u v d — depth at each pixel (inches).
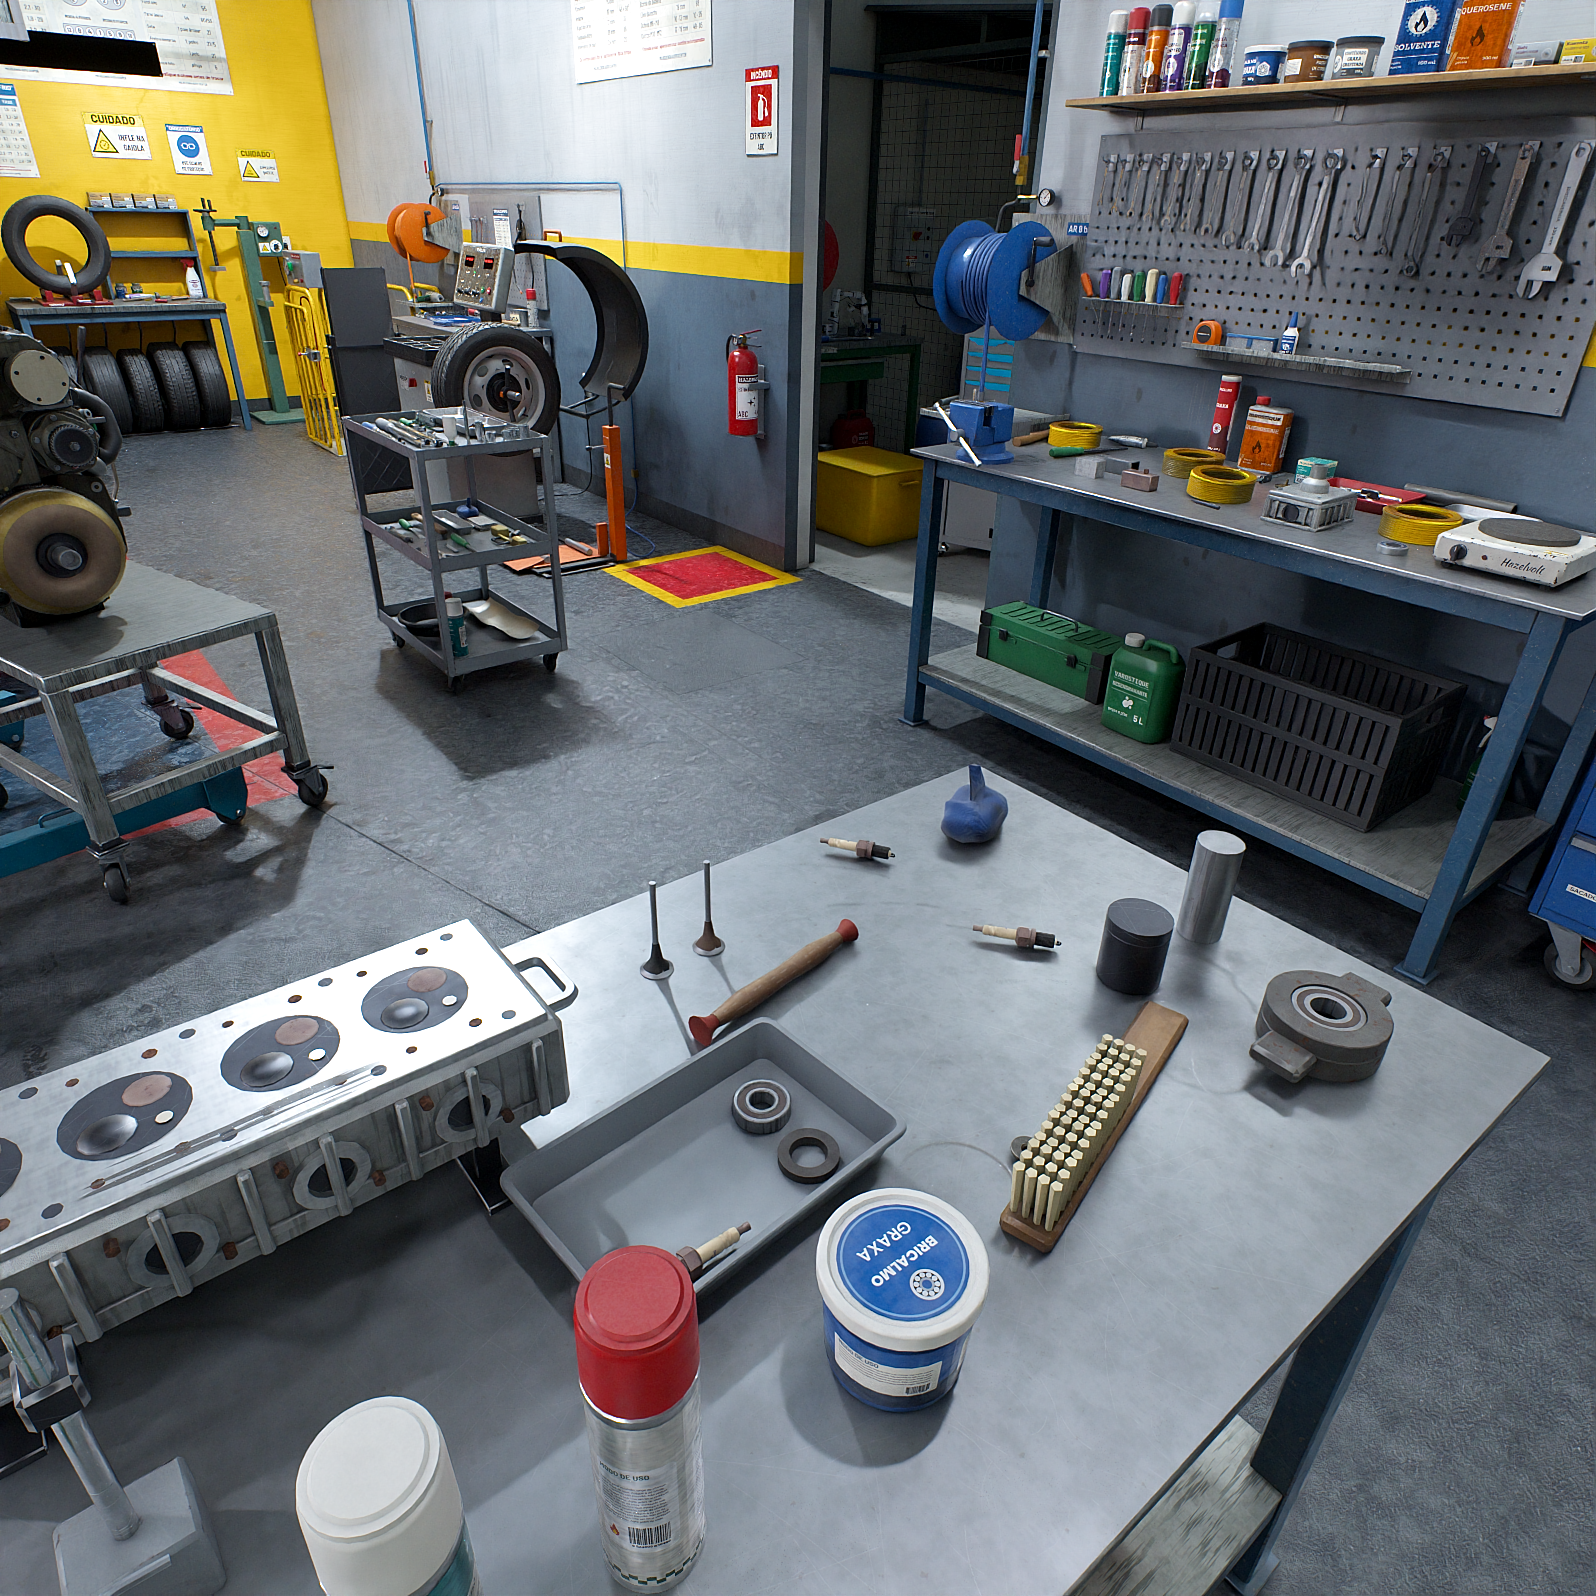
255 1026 28.33
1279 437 114.12
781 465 189.40
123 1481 23.44
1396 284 103.85
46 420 92.93
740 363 181.14
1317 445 114.79
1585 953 92.15
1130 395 130.80
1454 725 111.96
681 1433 19.60
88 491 99.81
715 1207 30.09
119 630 100.28
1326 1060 34.90
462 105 244.23
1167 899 44.46
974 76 252.93
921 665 136.23
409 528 150.30
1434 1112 34.11
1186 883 41.82
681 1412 19.31
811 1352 26.45
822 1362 26.23
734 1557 22.39
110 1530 20.29
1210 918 41.16
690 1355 18.94
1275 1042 35.24
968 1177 31.38
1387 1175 31.80
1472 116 95.71
